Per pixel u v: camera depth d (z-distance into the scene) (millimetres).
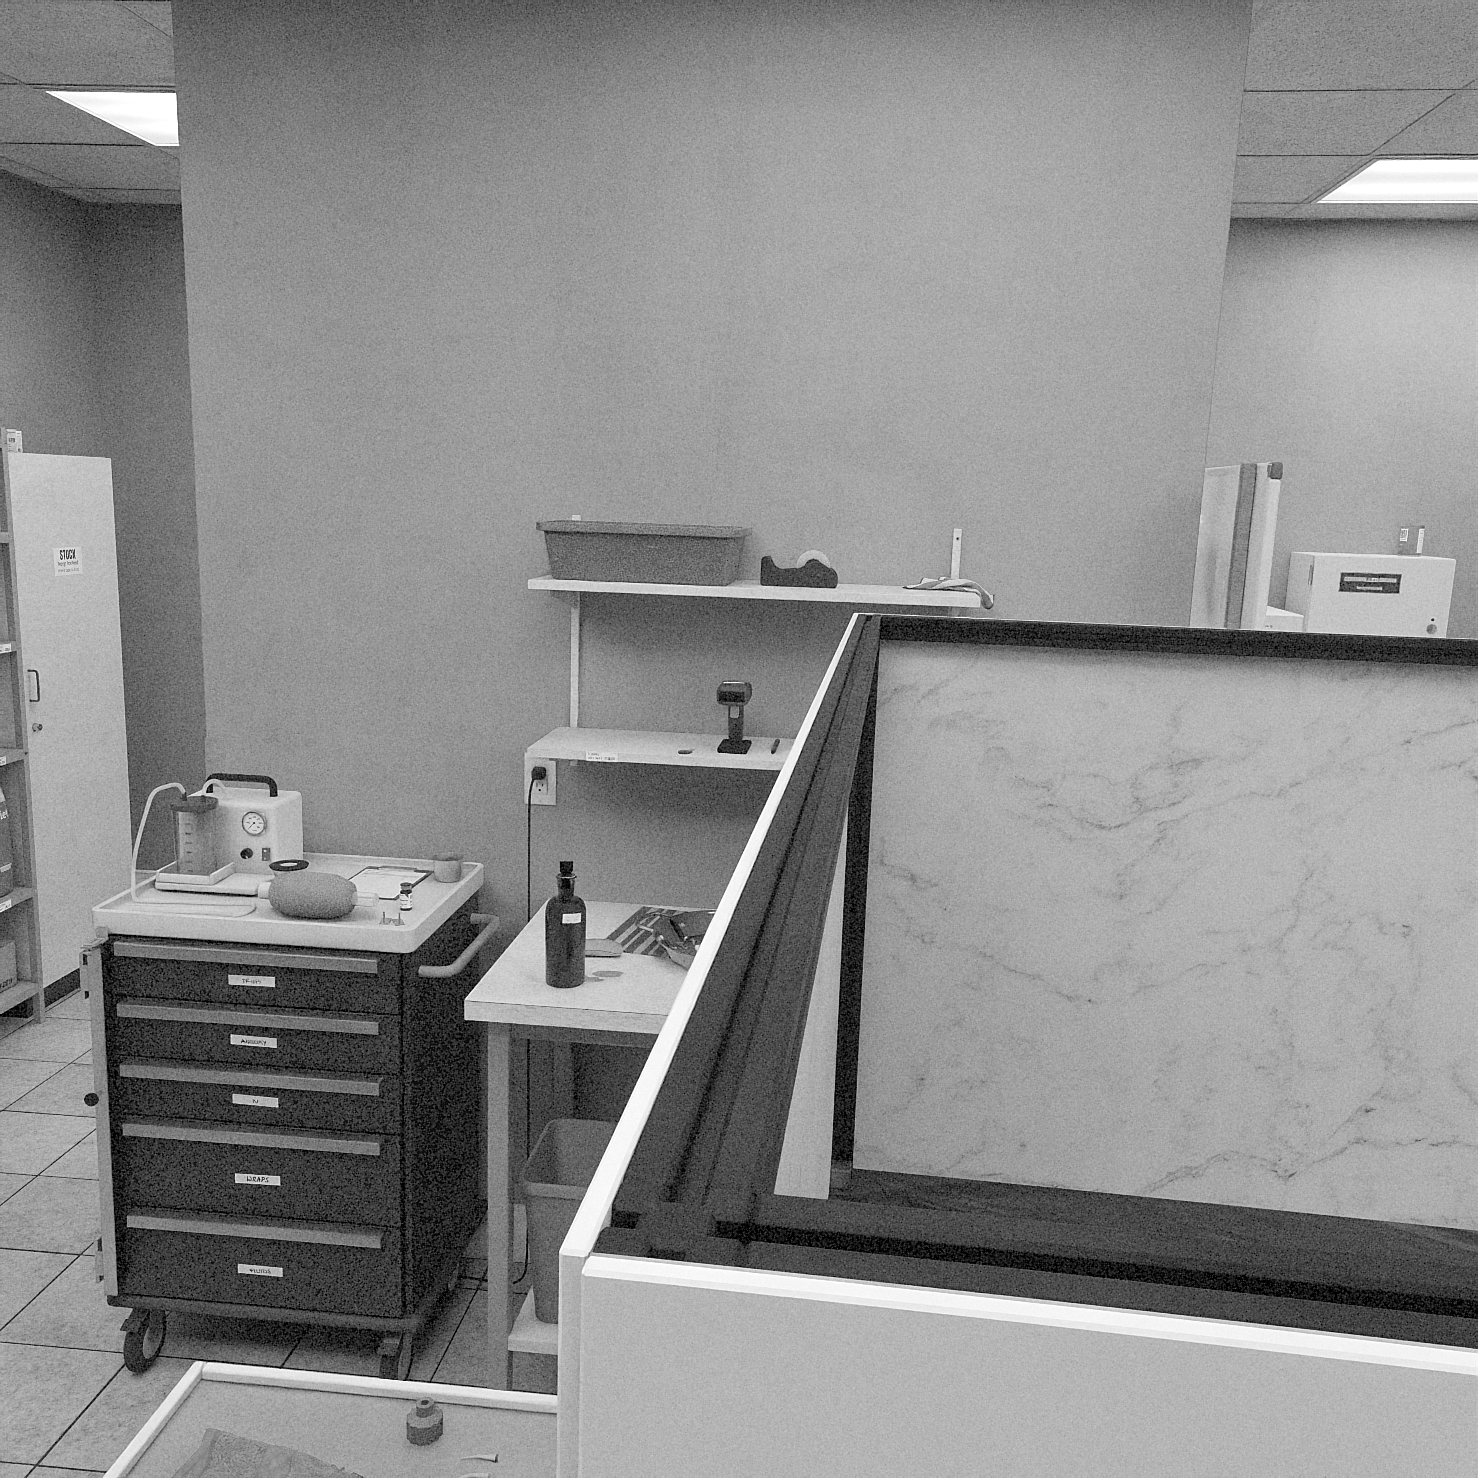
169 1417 1185
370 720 2882
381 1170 2512
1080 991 1760
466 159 2651
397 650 2847
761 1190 299
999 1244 269
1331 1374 238
